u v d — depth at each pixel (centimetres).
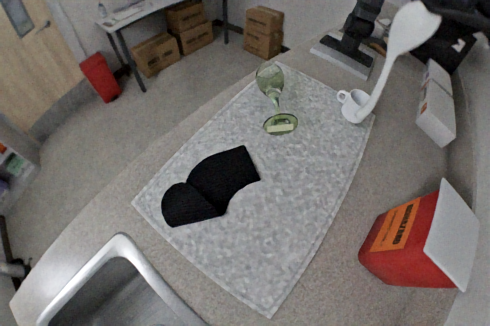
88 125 150.6
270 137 37.7
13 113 93.6
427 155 37.8
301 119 40.1
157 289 24.3
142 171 33.9
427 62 56.1
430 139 40.4
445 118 36.3
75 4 90.7
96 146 139.8
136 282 37.1
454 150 36.2
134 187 32.3
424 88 46.9
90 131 147.3
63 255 24.5
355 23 41.1
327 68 50.5
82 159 133.4
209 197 31.3
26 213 103.7
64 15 88.3
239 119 39.5
